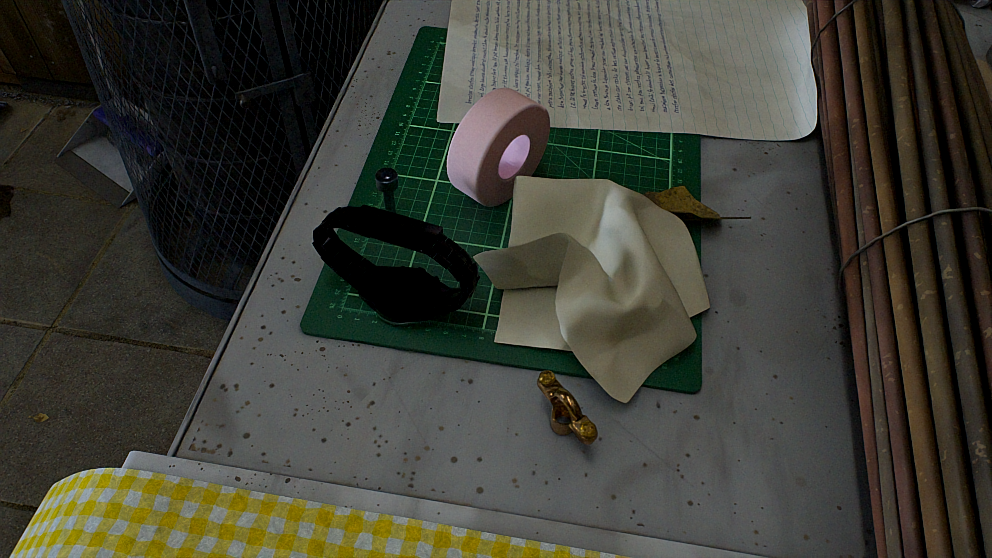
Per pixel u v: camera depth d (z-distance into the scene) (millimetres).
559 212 438
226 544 335
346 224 392
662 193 490
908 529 294
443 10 625
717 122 542
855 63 476
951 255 347
